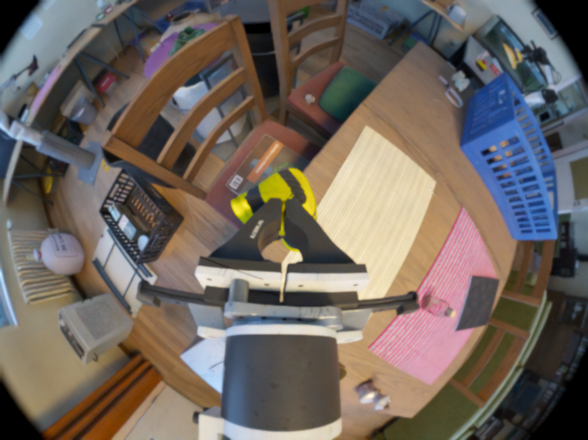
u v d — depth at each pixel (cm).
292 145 68.6
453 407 57.8
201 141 114.0
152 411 64.7
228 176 67.0
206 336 8.7
